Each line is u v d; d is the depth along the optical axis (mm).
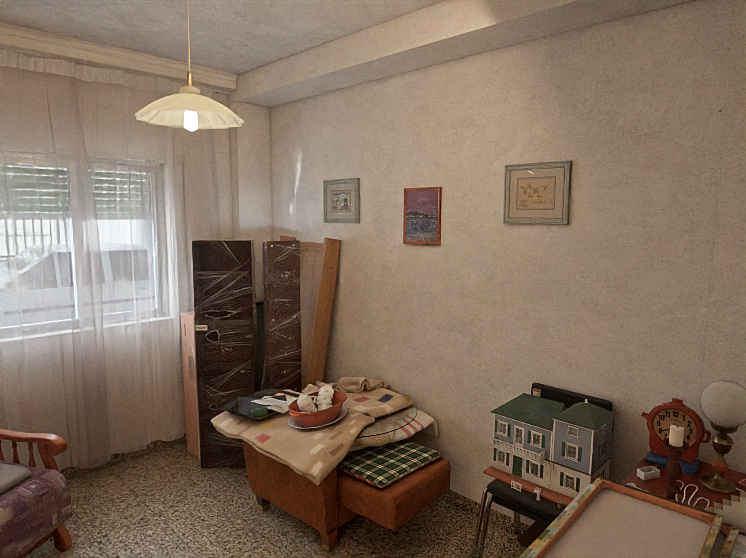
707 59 1966
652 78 2109
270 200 4091
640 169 2172
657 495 1591
